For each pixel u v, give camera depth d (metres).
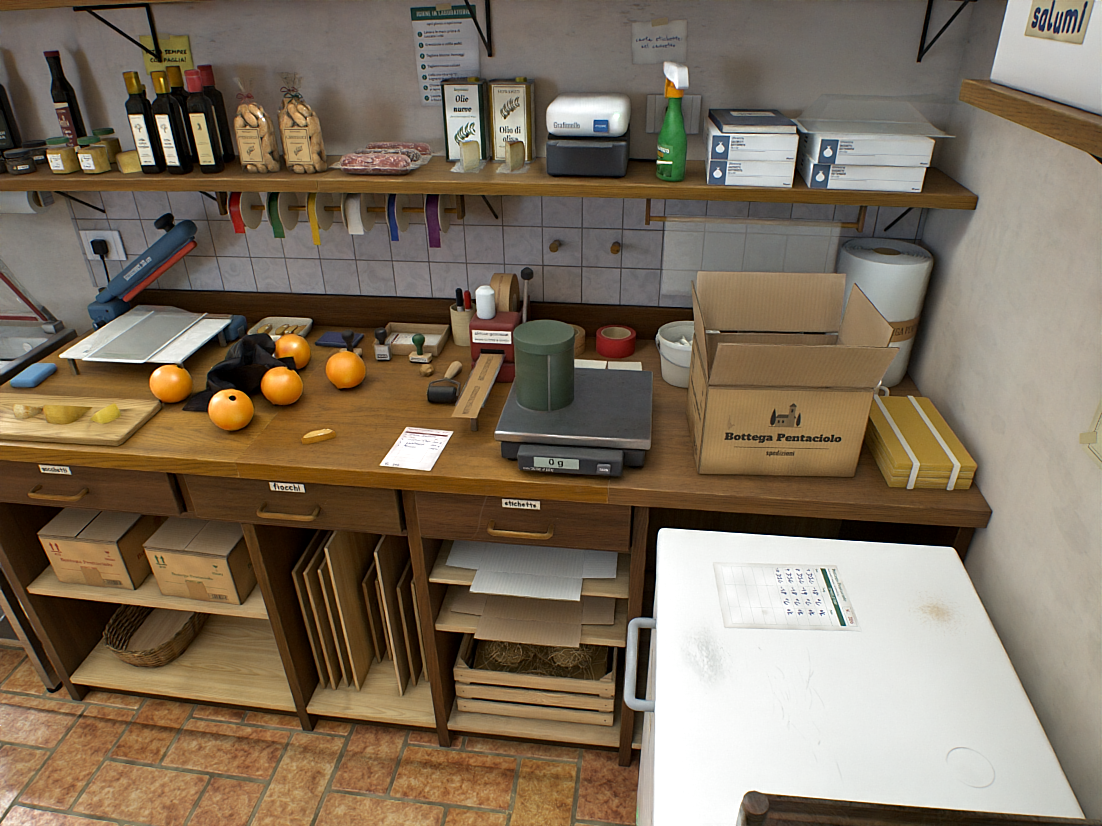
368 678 1.999
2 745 1.920
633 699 1.047
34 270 2.101
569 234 1.845
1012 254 1.295
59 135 1.883
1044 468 1.155
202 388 1.746
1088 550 1.025
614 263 1.869
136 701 2.048
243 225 1.742
